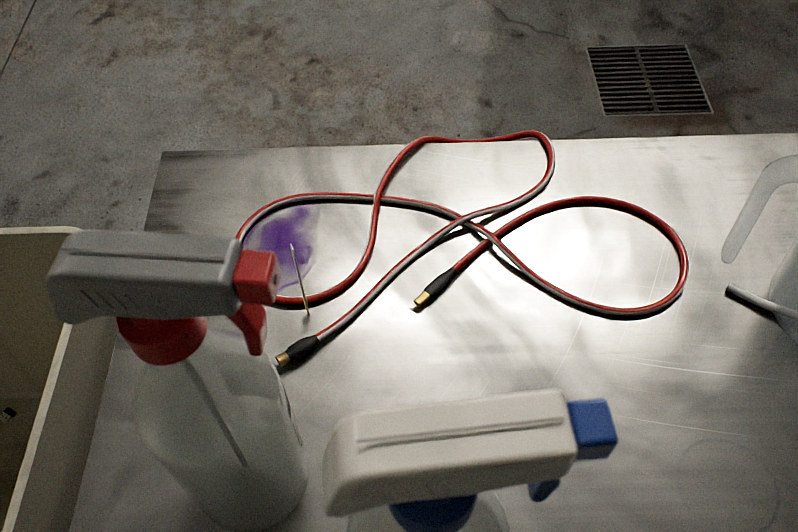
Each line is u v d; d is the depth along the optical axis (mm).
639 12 2223
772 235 584
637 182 621
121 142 1939
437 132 1933
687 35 2151
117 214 1789
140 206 1802
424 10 2256
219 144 1926
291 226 601
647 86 2022
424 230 596
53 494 563
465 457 214
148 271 258
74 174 1873
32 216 1791
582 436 219
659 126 1926
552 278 564
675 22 2190
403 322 544
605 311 539
